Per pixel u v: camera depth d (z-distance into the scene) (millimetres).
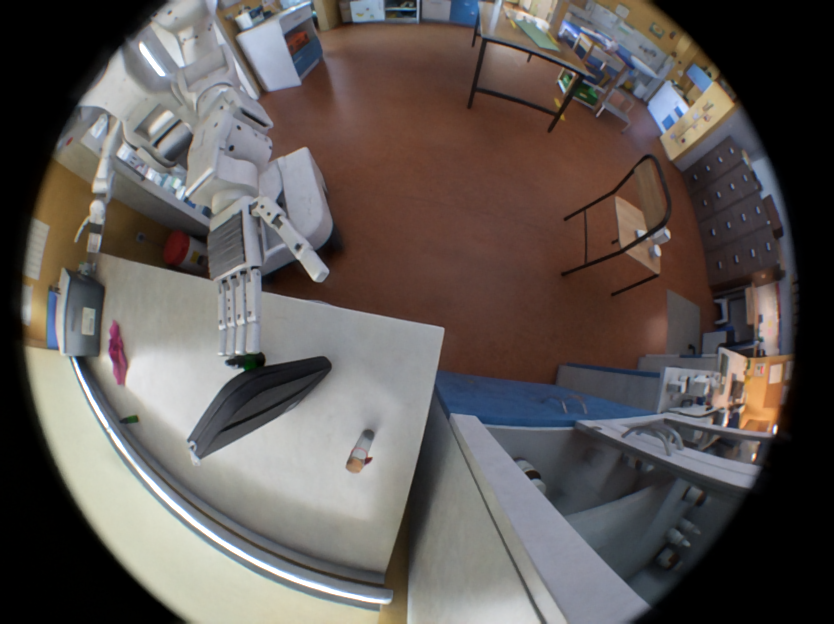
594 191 1358
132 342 376
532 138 1415
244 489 335
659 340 1205
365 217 1321
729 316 969
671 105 1071
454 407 469
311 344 378
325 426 359
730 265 849
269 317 384
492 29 764
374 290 1265
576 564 58
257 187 231
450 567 162
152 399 356
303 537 321
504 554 100
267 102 1522
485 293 1260
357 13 1547
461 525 194
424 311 1250
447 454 357
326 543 320
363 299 1260
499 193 1341
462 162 1372
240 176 202
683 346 1187
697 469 86
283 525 324
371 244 1299
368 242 1300
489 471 208
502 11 883
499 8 905
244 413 163
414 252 1291
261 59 1103
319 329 381
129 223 776
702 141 737
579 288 1261
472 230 1307
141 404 352
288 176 955
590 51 794
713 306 1229
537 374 1200
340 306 1256
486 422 430
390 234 1306
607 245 1300
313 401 365
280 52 1081
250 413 177
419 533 357
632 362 1192
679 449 162
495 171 1364
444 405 502
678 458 138
